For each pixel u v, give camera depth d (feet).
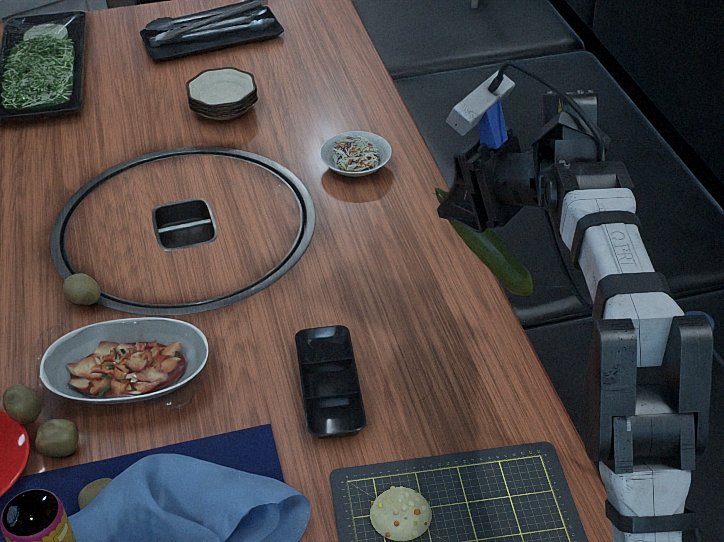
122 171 5.364
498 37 8.112
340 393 4.092
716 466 4.957
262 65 6.132
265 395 4.181
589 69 7.746
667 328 2.690
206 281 4.710
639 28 7.198
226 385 4.226
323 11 6.621
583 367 5.469
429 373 4.251
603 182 3.156
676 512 2.701
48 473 3.907
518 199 3.566
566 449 3.942
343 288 4.650
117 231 4.996
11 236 4.980
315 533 3.685
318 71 6.067
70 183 5.291
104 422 4.093
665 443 2.683
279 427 4.054
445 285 4.650
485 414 4.081
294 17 6.570
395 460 3.921
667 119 7.573
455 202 3.816
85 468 3.920
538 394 4.153
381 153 5.351
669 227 6.310
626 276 2.773
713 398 5.275
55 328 4.498
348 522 3.707
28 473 3.912
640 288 2.742
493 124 3.530
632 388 2.635
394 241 4.889
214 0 6.768
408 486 3.819
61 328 4.497
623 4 7.383
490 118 3.511
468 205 3.767
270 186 5.240
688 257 6.112
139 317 4.538
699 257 6.114
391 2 8.582
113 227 5.019
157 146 5.523
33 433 4.058
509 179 3.551
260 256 4.833
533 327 5.799
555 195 3.197
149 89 5.958
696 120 6.632
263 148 5.488
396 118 5.675
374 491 3.806
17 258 4.856
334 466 3.906
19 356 4.375
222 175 5.320
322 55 6.205
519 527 3.676
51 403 4.174
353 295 4.614
